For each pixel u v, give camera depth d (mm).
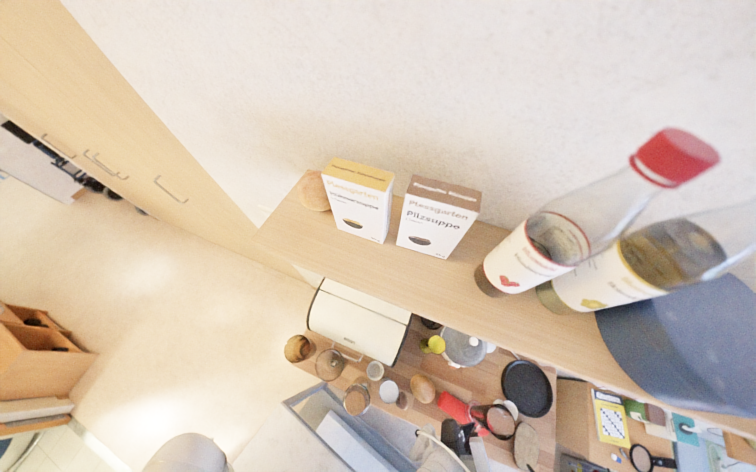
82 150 1017
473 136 249
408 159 315
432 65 205
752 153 153
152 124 515
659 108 161
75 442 1191
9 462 1066
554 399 690
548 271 192
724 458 1159
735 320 200
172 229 2039
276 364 1470
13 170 1747
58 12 305
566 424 969
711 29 117
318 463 636
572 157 224
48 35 362
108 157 930
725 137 155
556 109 195
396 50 205
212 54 282
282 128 358
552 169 244
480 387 711
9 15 349
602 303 215
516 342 264
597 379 242
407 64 212
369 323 686
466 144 261
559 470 1181
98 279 1760
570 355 256
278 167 464
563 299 251
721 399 168
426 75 214
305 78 266
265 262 1652
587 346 261
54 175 2023
